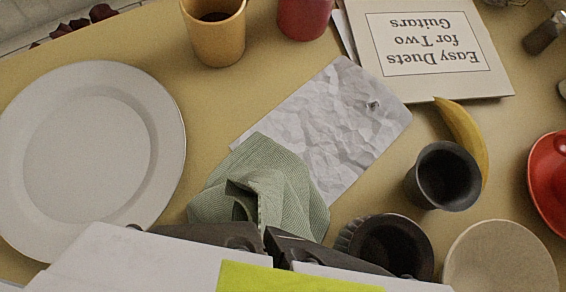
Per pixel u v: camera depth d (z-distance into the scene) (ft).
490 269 1.246
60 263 0.187
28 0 2.553
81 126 1.388
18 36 2.772
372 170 1.399
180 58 1.551
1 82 1.469
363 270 0.287
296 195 1.220
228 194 0.684
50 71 1.414
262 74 1.540
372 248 1.264
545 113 1.546
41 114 1.386
